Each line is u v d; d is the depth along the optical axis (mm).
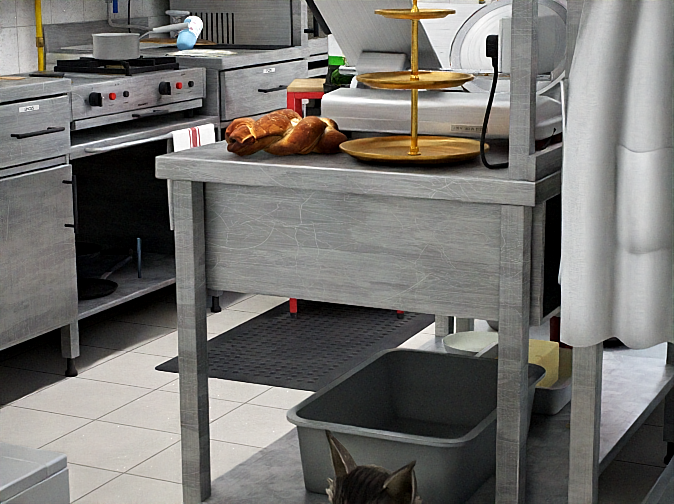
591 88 2022
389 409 2982
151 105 4476
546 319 2278
